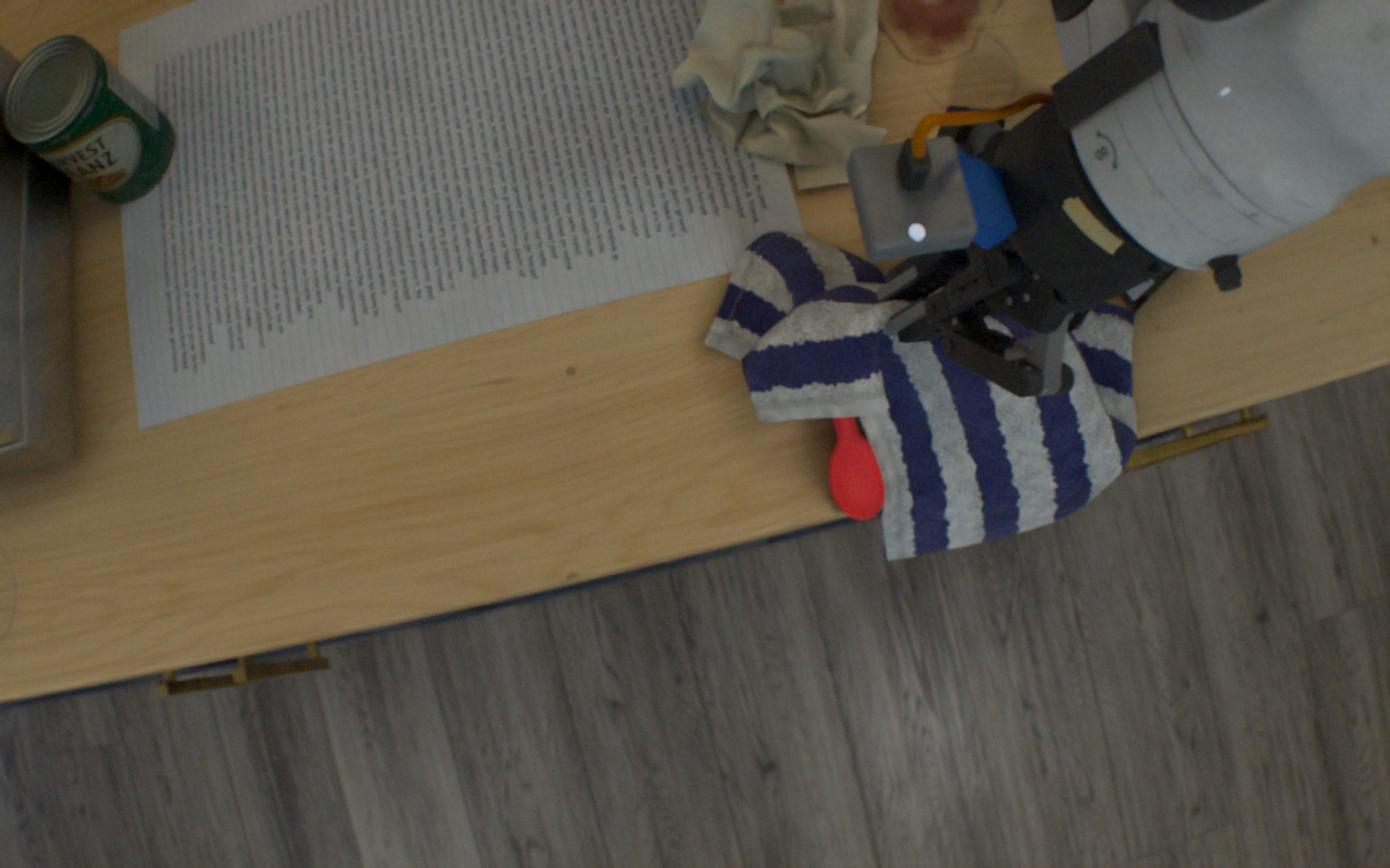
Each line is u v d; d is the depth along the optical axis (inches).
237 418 23.36
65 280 23.12
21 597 22.69
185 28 25.10
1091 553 58.13
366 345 23.58
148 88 24.83
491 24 24.87
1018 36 24.71
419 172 24.24
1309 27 9.02
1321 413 59.26
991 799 55.99
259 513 23.00
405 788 56.39
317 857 55.69
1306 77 9.34
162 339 23.68
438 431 23.26
